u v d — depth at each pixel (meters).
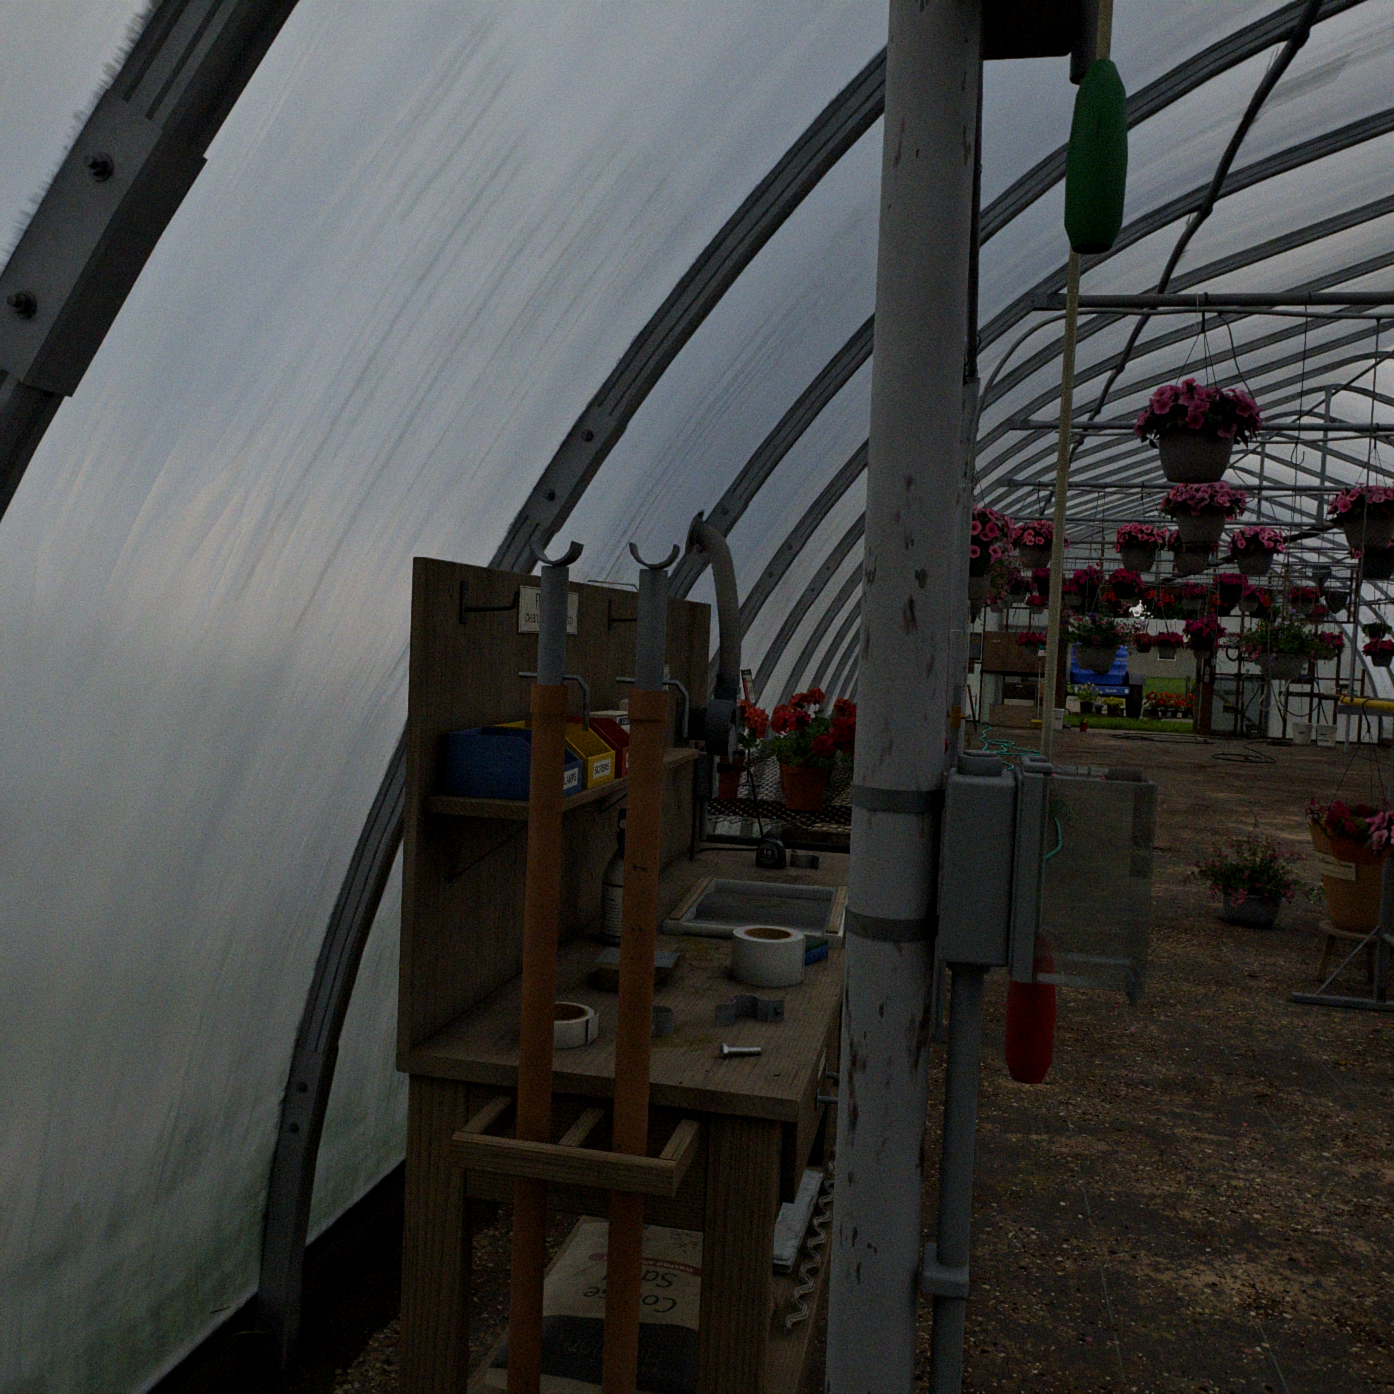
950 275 0.810
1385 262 6.269
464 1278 1.707
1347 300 4.098
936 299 0.807
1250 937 6.331
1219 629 13.363
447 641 1.731
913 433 0.811
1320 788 13.986
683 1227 1.631
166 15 0.923
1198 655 17.941
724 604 3.188
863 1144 0.836
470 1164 1.511
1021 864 0.791
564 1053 1.705
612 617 2.508
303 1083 2.286
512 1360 1.577
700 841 3.734
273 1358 2.323
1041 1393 2.367
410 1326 1.717
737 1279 1.616
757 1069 1.676
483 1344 2.446
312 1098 2.285
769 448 3.288
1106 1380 2.419
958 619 4.394
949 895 0.809
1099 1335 2.577
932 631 0.820
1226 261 5.295
